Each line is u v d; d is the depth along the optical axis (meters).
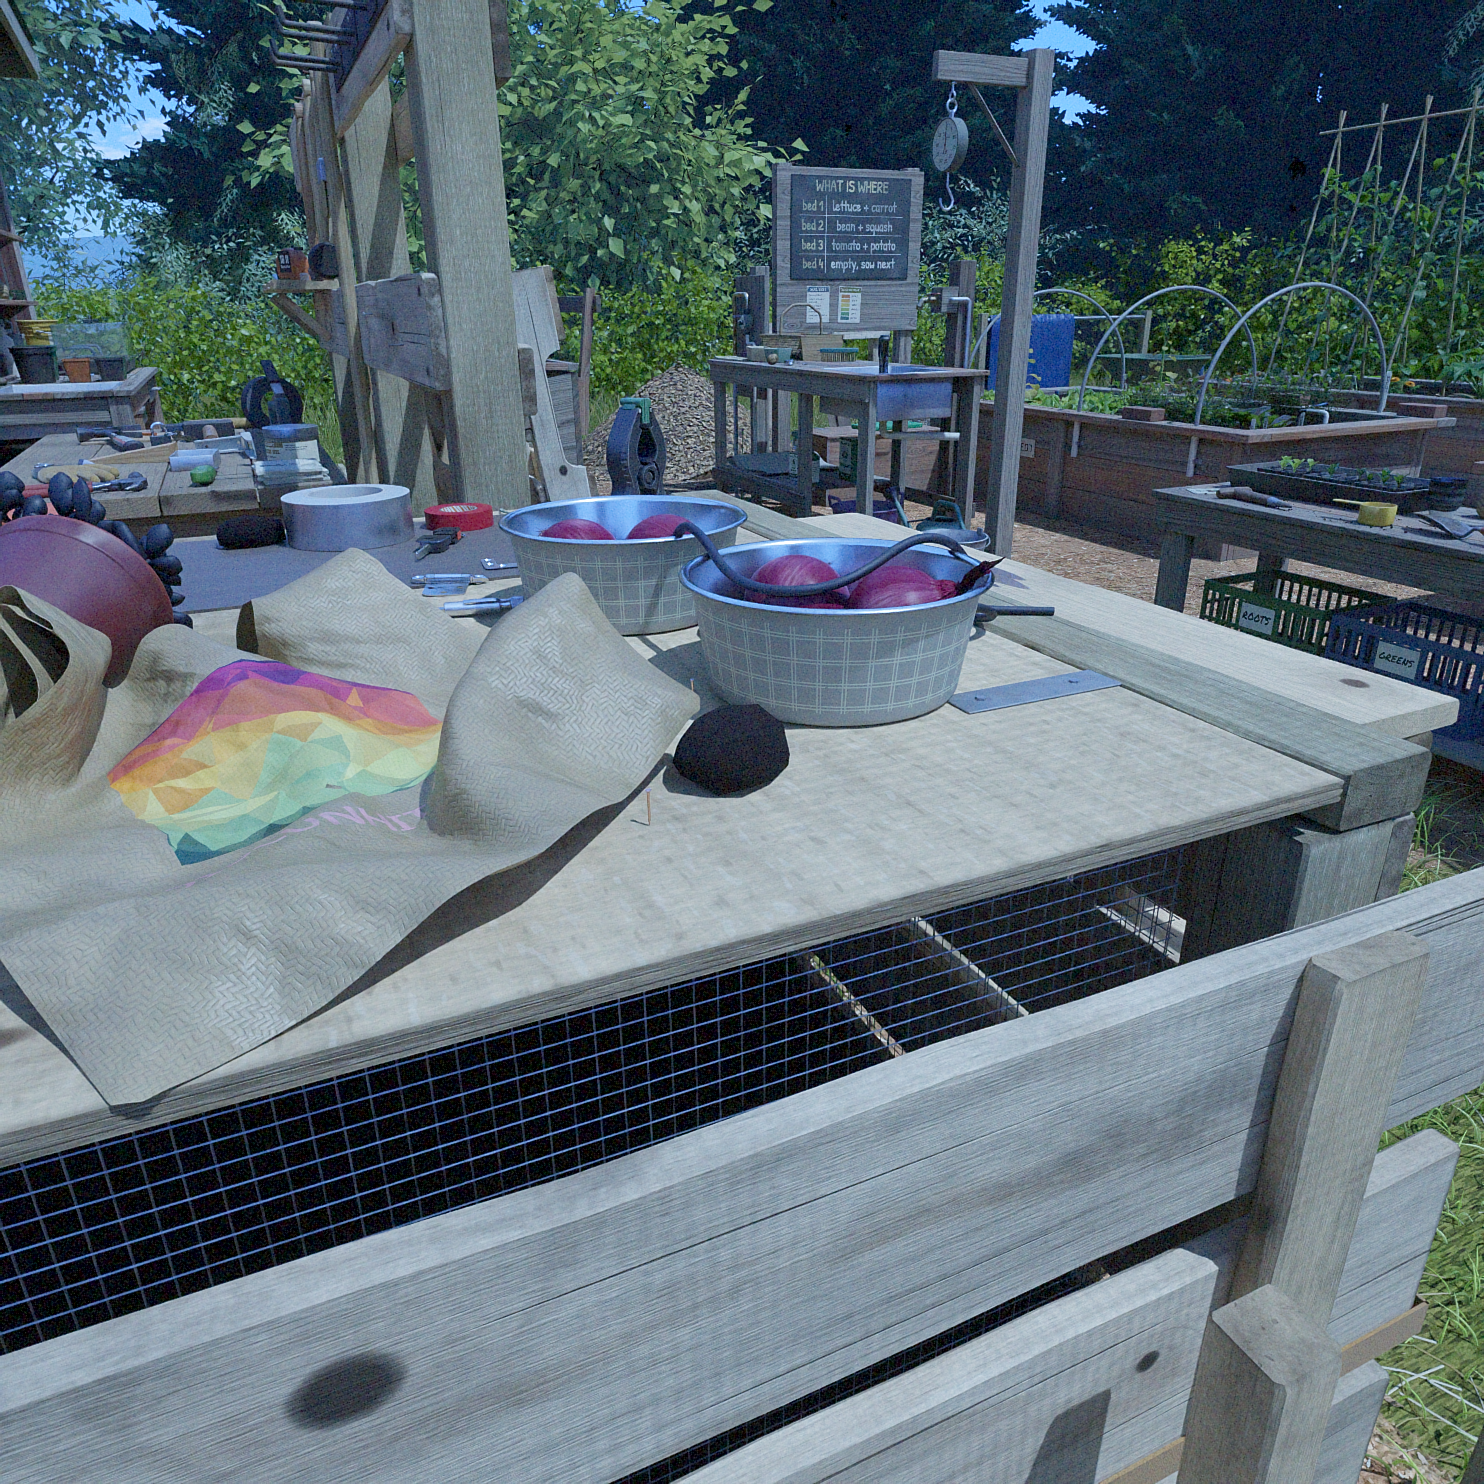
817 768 0.577
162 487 1.863
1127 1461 0.560
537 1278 0.343
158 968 0.376
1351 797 0.563
